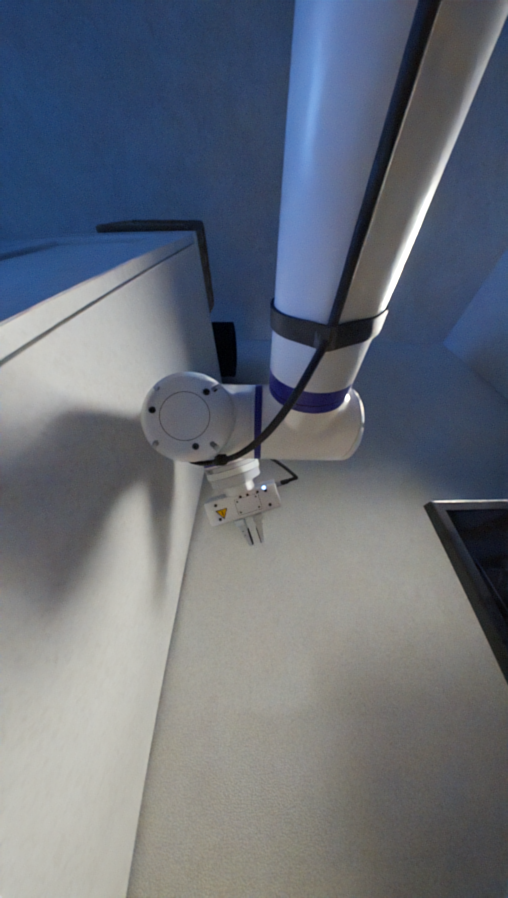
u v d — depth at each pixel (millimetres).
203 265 685
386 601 452
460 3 56
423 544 528
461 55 65
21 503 148
